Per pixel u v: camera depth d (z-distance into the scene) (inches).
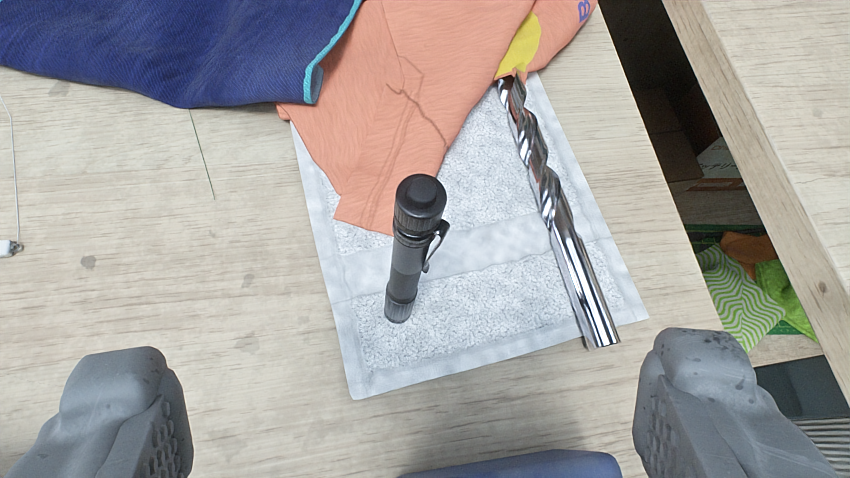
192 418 9.16
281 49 11.52
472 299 10.46
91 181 10.86
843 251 9.26
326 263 10.46
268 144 11.68
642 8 29.85
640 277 11.25
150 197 10.84
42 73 11.45
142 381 3.41
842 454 30.57
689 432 3.08
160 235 10.52
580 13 13.18
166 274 10.19
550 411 9.85
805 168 9.97
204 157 11.37
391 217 10.60
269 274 10.41
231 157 11.44
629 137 12.85
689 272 11.43
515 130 11.85
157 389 3.57
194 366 9.53
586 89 13.37
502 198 11.54
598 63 13.79
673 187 32.50
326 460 9.10
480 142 12.12
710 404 3.34
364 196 10.88
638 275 11.27
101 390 3.29
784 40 11.43
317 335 10.00
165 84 11.61
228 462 8.93
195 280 10.20
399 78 11.92
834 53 11.41
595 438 9.73
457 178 11.63
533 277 10.81
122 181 10.93
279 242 10.72
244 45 11.75
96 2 12.30
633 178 12.34
